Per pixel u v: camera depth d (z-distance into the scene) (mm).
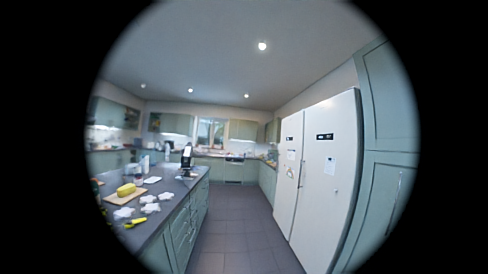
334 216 597
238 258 850
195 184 961
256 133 3438
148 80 1806
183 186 846
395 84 324
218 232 1207
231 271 690
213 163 2874
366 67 475
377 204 375
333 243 527
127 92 2154
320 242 635
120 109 1847
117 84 1715
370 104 476
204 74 1792
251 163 3101
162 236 404
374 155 444
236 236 1178
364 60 478
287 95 2467
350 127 593
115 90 1754
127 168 759
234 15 744
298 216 1003
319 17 649
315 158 915
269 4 622
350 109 593
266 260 840
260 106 3464
